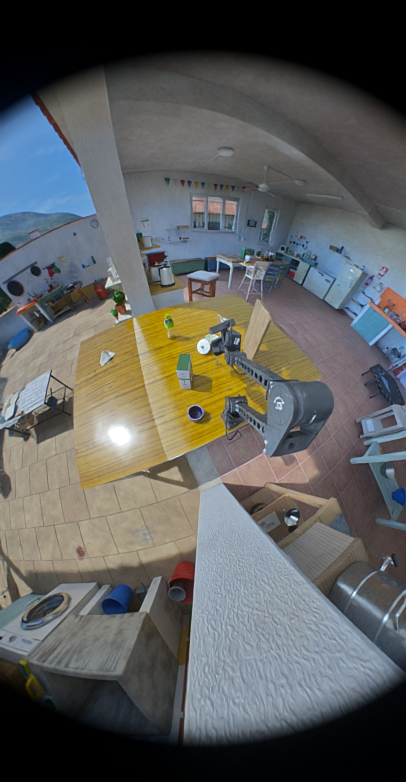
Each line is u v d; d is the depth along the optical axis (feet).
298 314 8.863
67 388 5.633
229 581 0.566
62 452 4.212
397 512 2.128
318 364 6.454
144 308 4.209
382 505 2.892
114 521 3.284
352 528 2.770
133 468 1.914
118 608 1.529
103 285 9.375
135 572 2.485
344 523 1.225
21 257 4.102
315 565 0.726
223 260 8.733
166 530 3.305
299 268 11.453
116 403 2.416
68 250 6.020
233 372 2.742
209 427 2.247
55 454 4.123
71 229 4.877
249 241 11.140
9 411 3.108
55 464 3.934
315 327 8.211
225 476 4.167
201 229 9.119
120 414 2.319
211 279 6.871
